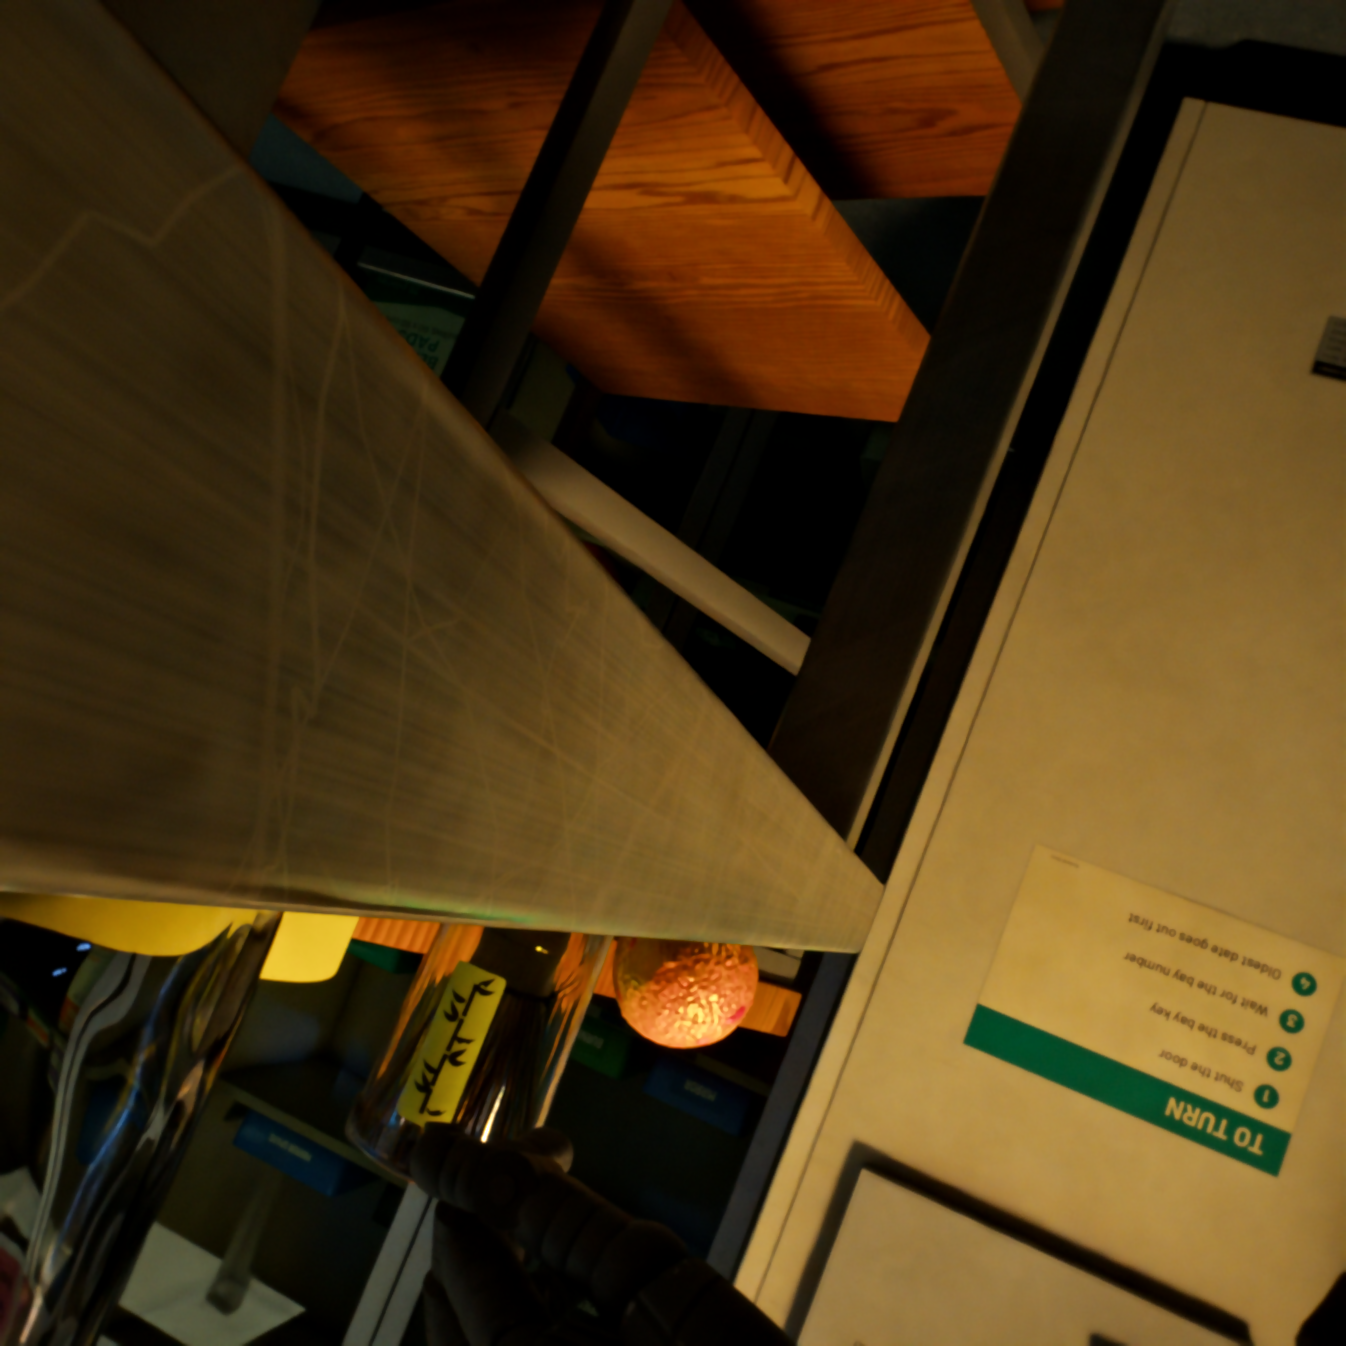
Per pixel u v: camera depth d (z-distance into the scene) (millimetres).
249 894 63
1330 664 985
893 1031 1001
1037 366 505
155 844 54
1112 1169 945
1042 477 1068
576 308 1108
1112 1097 955
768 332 999
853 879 362
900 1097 990
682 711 126
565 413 1291
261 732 58
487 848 90
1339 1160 913
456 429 66
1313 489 1016
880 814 1819
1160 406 1058
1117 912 982
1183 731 1000
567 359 1244
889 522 474
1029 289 481
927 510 471
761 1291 983
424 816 78
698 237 892
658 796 128
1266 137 1086
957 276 489
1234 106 1140
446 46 782
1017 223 487
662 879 143
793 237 840
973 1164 968
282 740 60
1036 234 485
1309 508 1014
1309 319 1045
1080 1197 946
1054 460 1069
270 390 51
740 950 378
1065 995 978
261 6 590
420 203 1023
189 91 568
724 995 372
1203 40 1175
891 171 1113
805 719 465
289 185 2382
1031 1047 975
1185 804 988
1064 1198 949
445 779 79
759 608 817
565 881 109
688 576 757
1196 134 1101
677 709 124
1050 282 479
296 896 67
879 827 1815
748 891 200
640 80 735
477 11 732
